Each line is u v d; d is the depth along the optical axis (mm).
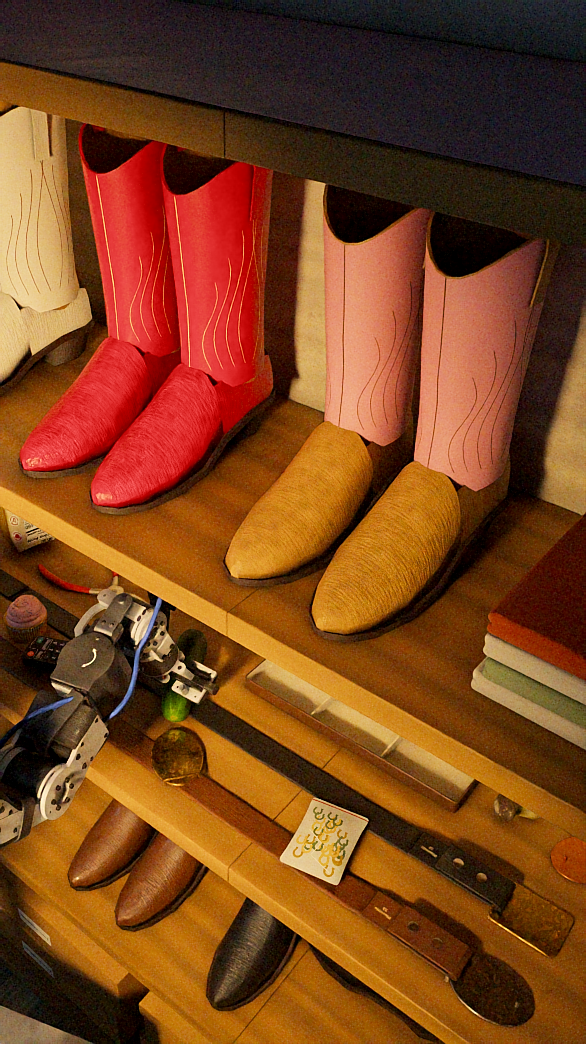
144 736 1230
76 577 1495
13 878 1719
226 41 820
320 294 1089
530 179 501
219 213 904
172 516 972
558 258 893
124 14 929
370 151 552
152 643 1112
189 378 1011
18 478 1019
